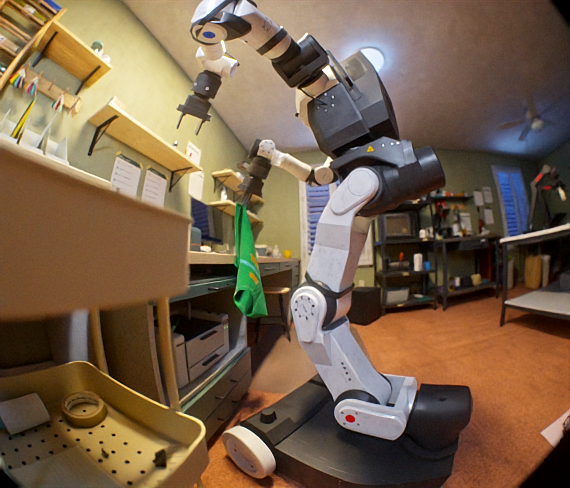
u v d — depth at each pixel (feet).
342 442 1.099
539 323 1.641
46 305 0.199
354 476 0.652
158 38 3.486
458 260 7.324
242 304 2.323
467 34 2.059
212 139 6.901
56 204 0.242
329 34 3.720
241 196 9.388
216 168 7.212
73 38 1.144
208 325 2.334
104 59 1.882
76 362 0.782
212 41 1.073
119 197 0.405
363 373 1.425
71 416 0.418
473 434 0.644
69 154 2.159
